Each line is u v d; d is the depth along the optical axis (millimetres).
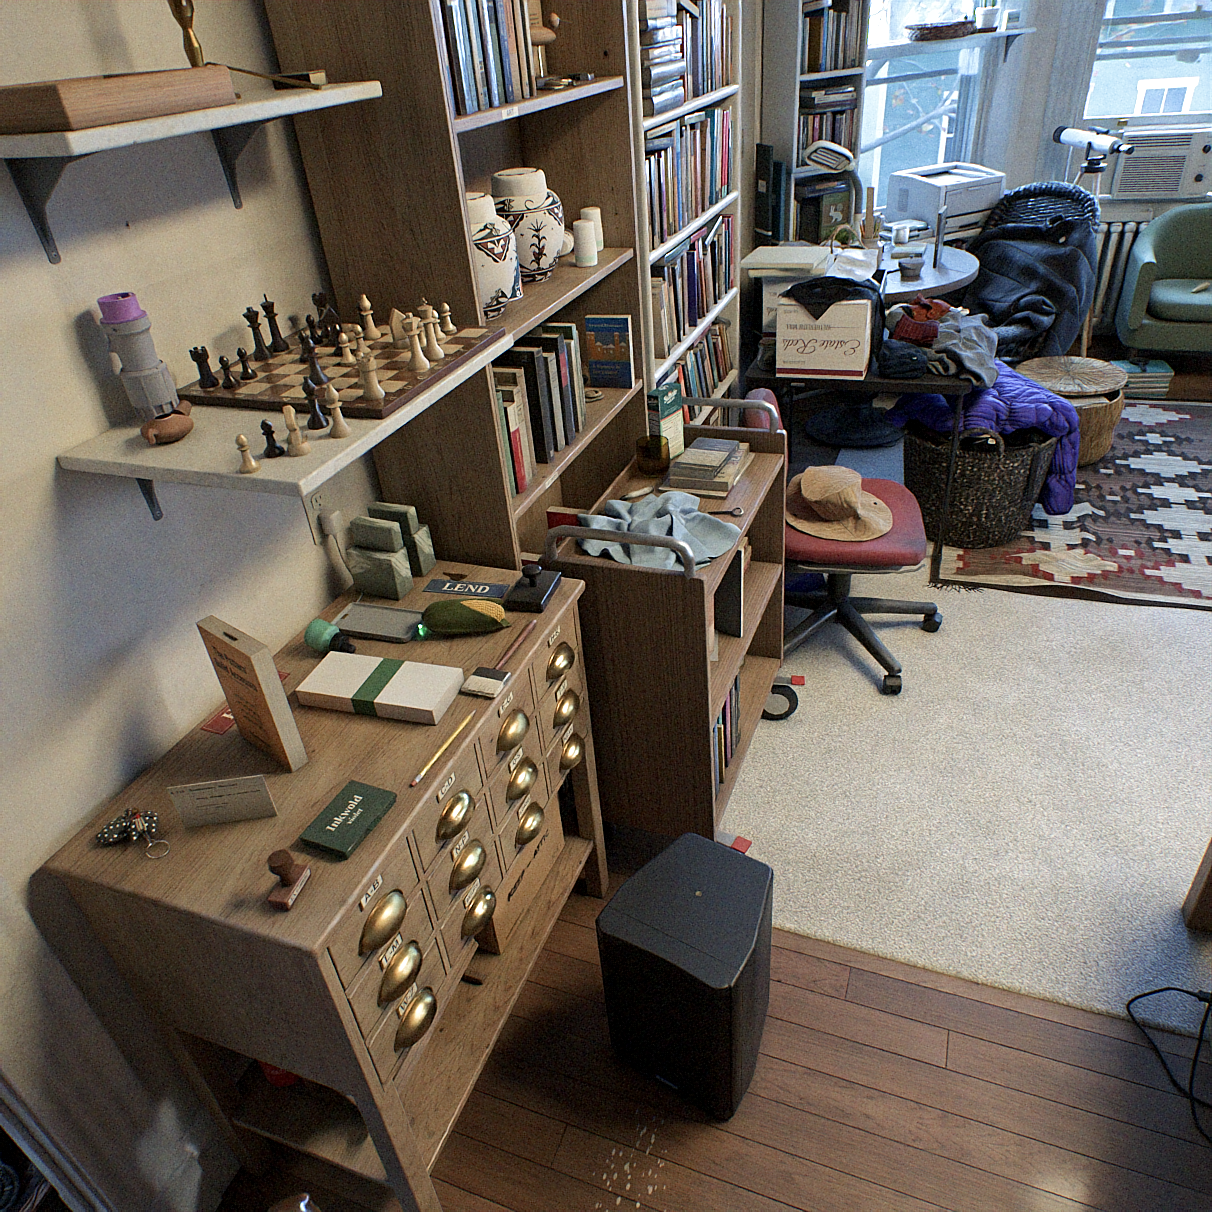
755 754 2479
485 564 1794
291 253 1499
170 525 1344
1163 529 3282
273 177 1438
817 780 2379
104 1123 1369
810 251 3276
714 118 2591
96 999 1341
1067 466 3113
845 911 2035
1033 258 4063
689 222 2505
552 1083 1766
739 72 2702
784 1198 1567
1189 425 3988
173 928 1183
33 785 1194
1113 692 2577
